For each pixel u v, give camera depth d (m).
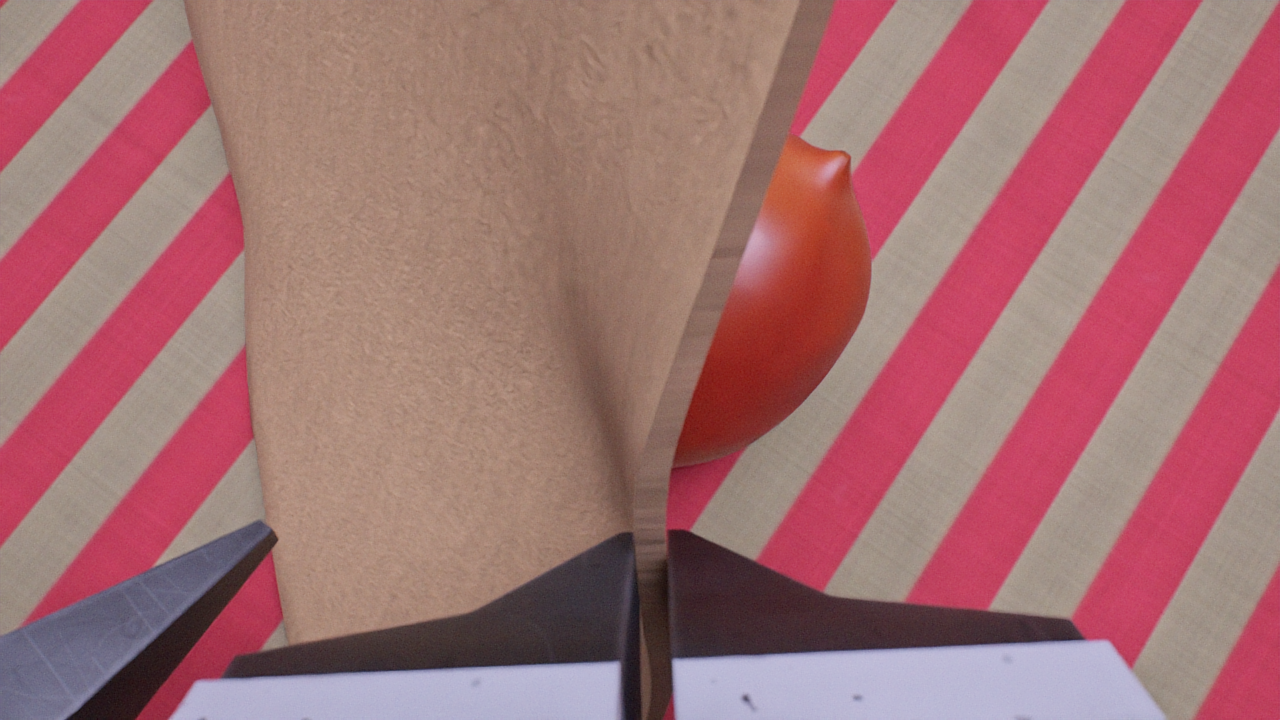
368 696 0.093
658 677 0.164
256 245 0.210
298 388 0.207
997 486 0.225
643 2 0.113
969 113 0.245
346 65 0.172
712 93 0.106
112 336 0.237
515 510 0.182
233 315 0.237
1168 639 0.216
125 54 0.253
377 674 0.097
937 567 0.221
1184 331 0.232
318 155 0.186
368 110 0.173
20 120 0.250
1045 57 0.248
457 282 0.173
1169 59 0.247
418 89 0.161
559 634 0.107
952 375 0.230
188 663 0.219
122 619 0.140
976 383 0.230
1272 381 0.229
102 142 0.248
